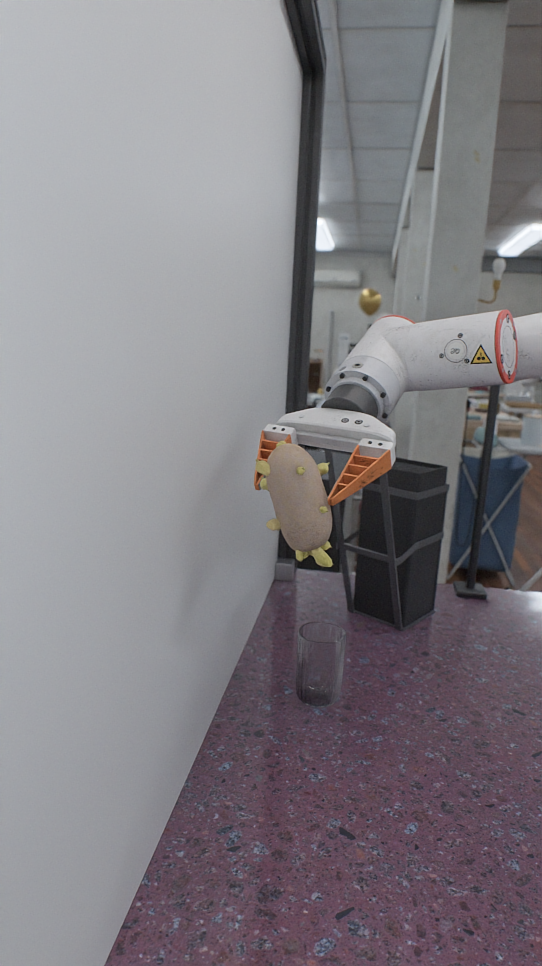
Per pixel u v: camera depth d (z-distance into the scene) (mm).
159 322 485
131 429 446
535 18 3578
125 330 420
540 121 5166
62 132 316
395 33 3857
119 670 461
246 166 738
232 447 791
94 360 377
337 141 5975
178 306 529
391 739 780
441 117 2885
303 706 845
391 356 697
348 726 804
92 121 347
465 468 3513
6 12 261
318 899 544
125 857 506
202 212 575
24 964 345
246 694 867
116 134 379
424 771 722
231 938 503
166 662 579
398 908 538
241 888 552
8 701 310
